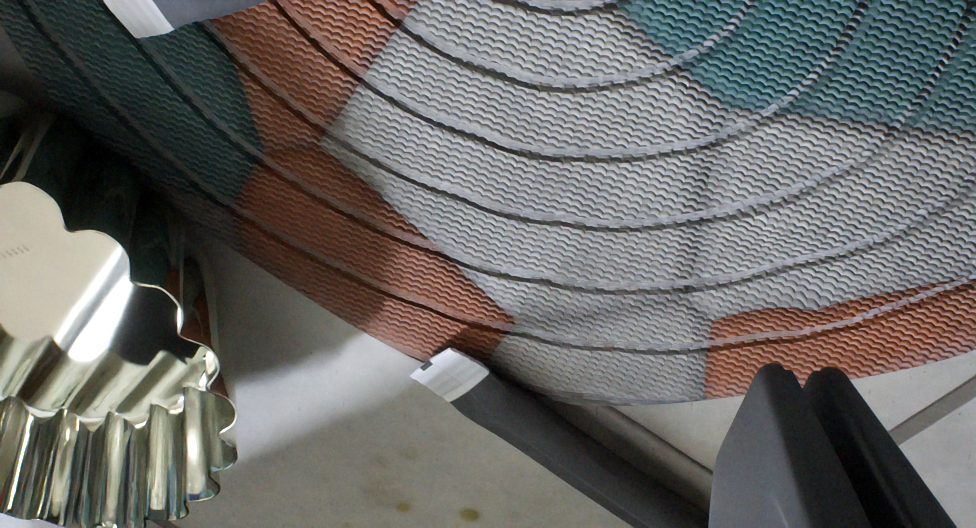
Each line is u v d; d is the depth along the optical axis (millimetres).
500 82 277
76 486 363
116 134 304
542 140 283
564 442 327
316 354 338
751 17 257
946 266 282
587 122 278
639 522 337
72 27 289
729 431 183
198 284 313
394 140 290
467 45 273
